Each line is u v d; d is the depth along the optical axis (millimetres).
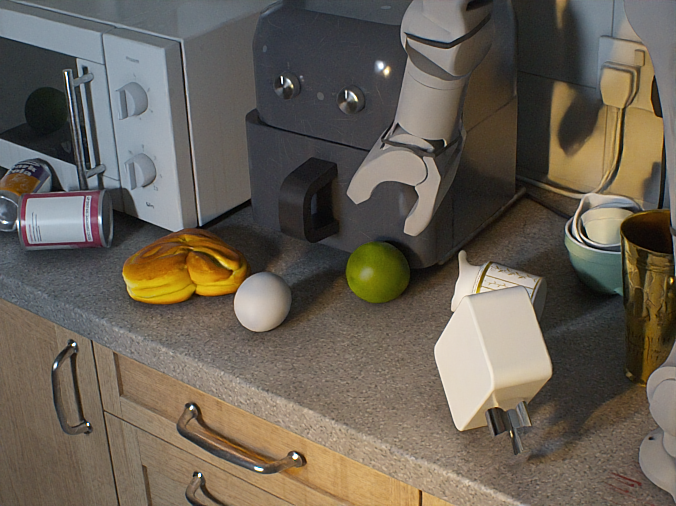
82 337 1557
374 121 1395
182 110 1518
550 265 1509
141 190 1601
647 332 1242
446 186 1314
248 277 1400
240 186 1646
